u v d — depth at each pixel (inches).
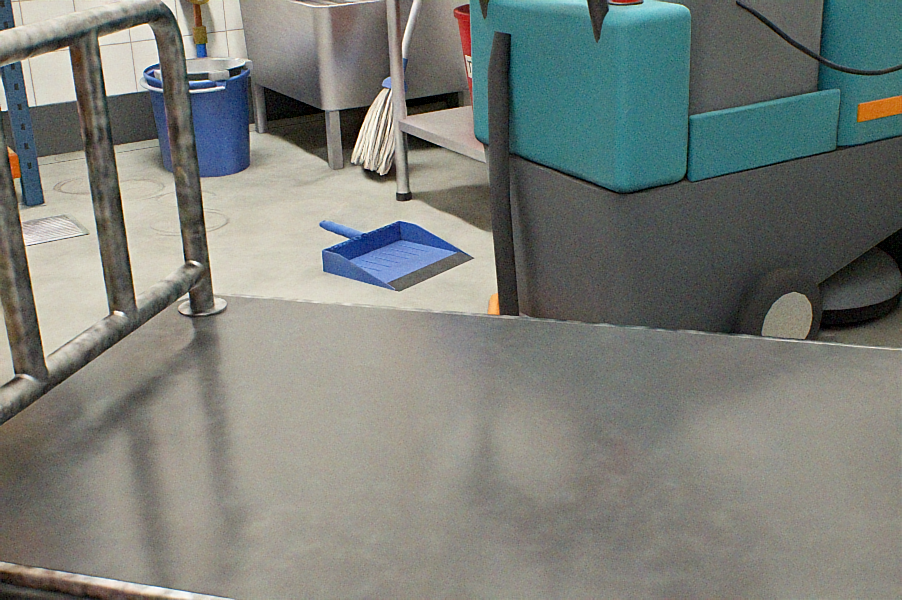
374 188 124.29
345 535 42.01
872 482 43.91
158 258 106.24
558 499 43.68
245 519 43.25
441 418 50.01
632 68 66.51
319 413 50.89
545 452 46.97
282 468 46.61
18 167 120.83
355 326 59.63
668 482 44.49
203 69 133.61
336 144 130.95
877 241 82.61
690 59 70.08
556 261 77.24
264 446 48.34
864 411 49.10
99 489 45.66
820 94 74.41
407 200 119.58
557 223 75.51
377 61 130.17
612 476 45.05
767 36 71.94
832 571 38.89
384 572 39.83
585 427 48.77
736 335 56.76
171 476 46.37
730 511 42.47
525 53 74.04
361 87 130.24
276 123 153.73
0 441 49.66
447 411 50.59
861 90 76.13
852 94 76.06
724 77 71.17
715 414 49.37
